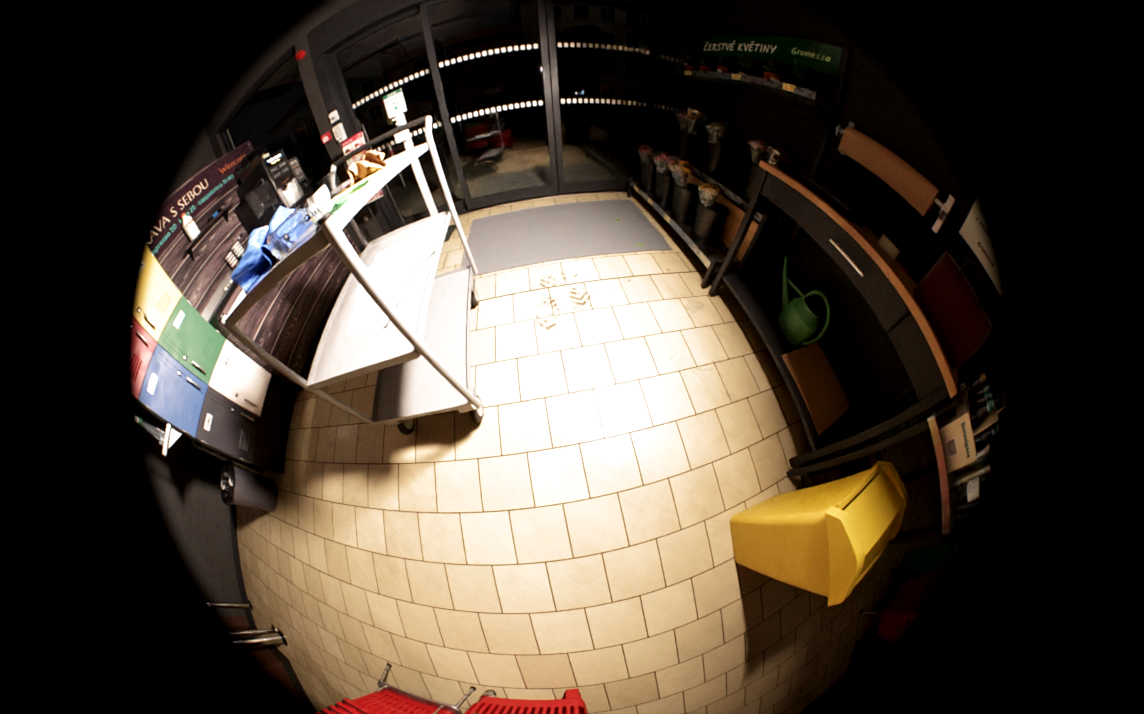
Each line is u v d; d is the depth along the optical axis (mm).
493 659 431
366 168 441
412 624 475
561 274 1414
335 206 338
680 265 1448
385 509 755
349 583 515
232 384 462
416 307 578
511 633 515
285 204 731
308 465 808
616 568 664
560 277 1400
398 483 823
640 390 1022
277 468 705
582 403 1004
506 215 1870
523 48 784
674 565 646
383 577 581
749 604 481
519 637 506
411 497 796
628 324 1204
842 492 315
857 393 676
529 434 944
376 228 1773
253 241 188
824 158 484
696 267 1441
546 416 981
